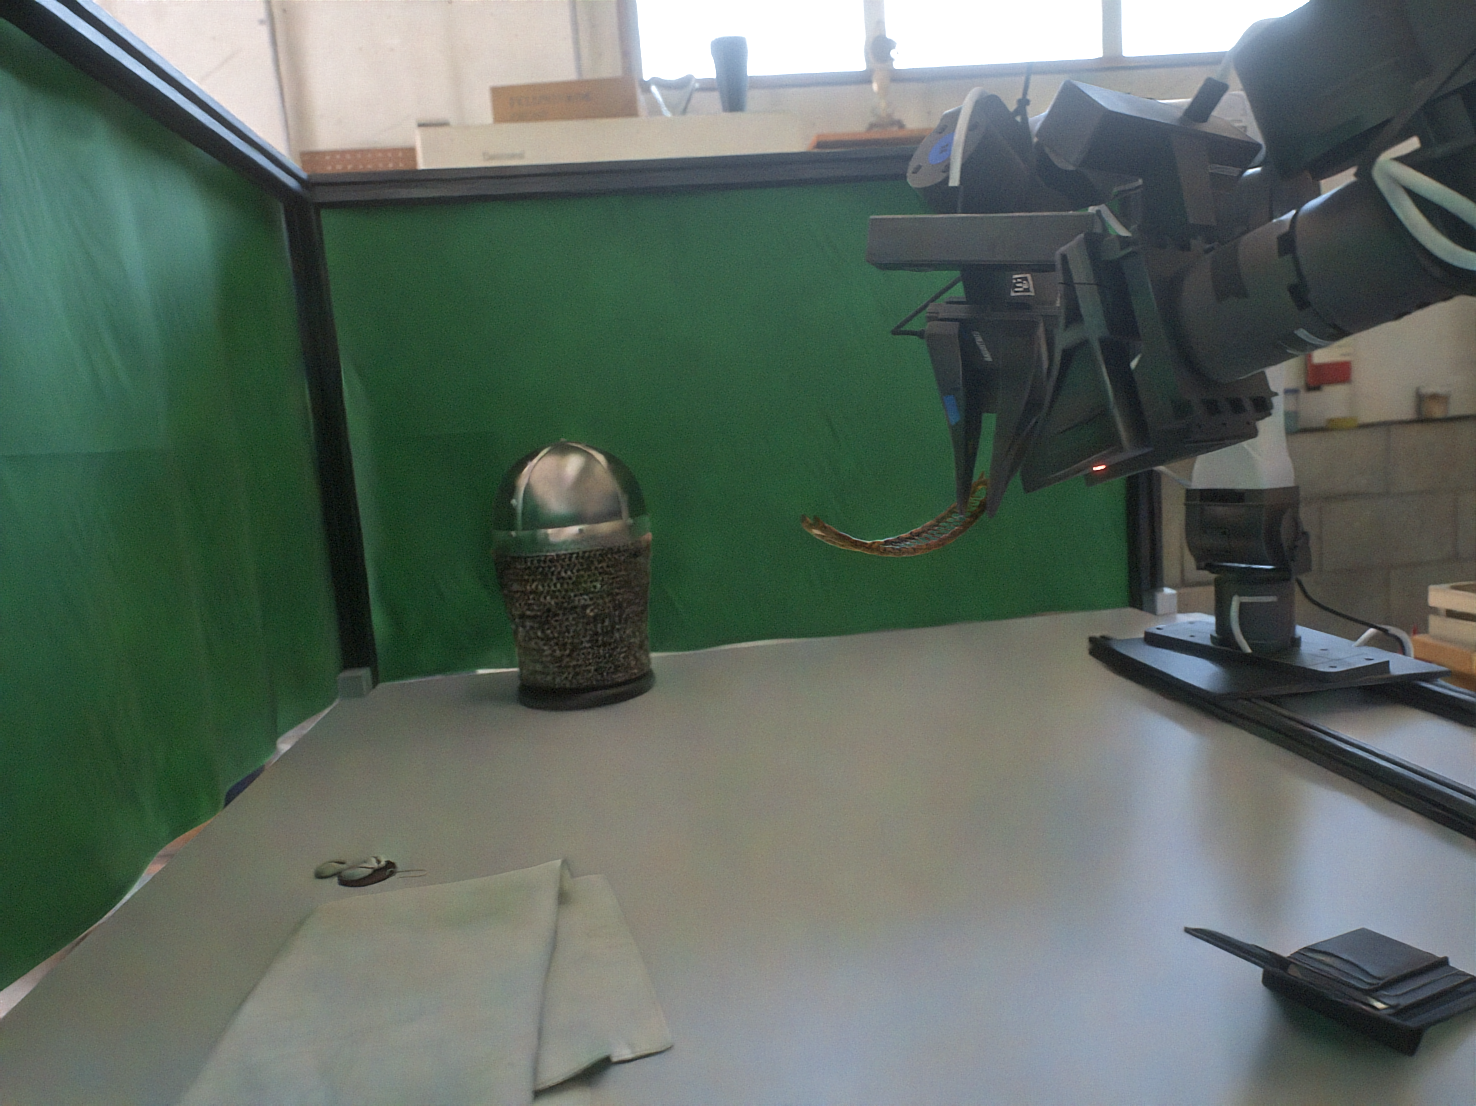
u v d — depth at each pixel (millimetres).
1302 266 395
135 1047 466
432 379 1122
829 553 1189
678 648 1179
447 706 1018
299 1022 440
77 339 651
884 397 1185
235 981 516
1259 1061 396
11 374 566
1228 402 462
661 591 1175
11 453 559
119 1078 444
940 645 1114
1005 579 1216
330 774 832
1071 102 433
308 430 1081
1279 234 406
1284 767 690
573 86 2048
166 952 553
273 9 2507
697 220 1133
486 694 1053
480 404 1127
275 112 2534
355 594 1097
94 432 661
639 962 498
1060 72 2718
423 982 467
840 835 632
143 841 669
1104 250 448
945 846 605
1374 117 365
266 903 602
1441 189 353
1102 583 1232
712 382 1157
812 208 1145
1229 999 436
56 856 568
